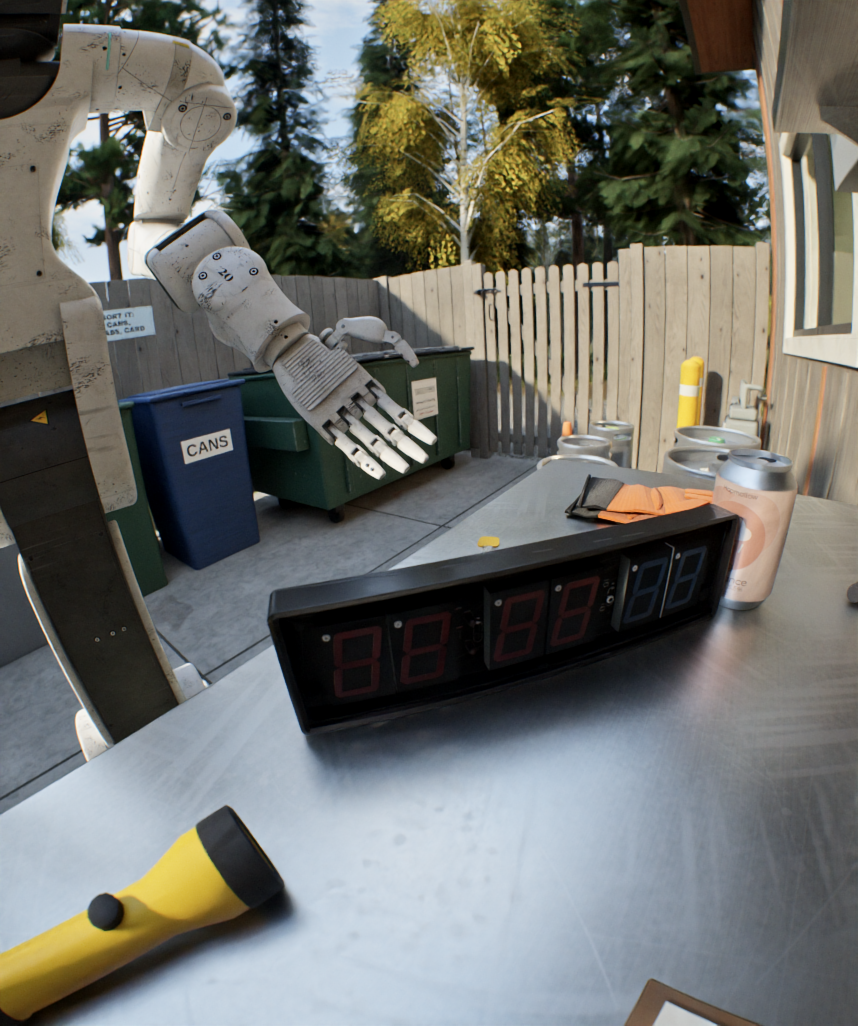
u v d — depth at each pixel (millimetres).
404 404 3035
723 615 305
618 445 1845
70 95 249
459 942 127
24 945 83
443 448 3548
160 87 313
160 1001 94
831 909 100
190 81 328
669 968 103
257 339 387
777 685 228
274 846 169
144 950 103
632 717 230
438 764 215
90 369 368
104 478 408
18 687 1372
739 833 148
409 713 248
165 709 505
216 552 2437
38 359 356
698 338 2725
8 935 97
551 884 147
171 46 288
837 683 214
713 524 267
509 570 231
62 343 358
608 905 134
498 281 3482
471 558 244
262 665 297
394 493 3387
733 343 2587
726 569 287
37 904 116
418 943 128
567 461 729
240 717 249
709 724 213
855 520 426
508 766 210
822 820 138
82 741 445
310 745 230
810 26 159
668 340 2862
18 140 237
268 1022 95
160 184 461
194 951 117
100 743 454
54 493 373
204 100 354
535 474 672
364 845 172
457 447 3720
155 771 205
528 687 264
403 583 224
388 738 234
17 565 1519
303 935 130
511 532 482
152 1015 88
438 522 2805
